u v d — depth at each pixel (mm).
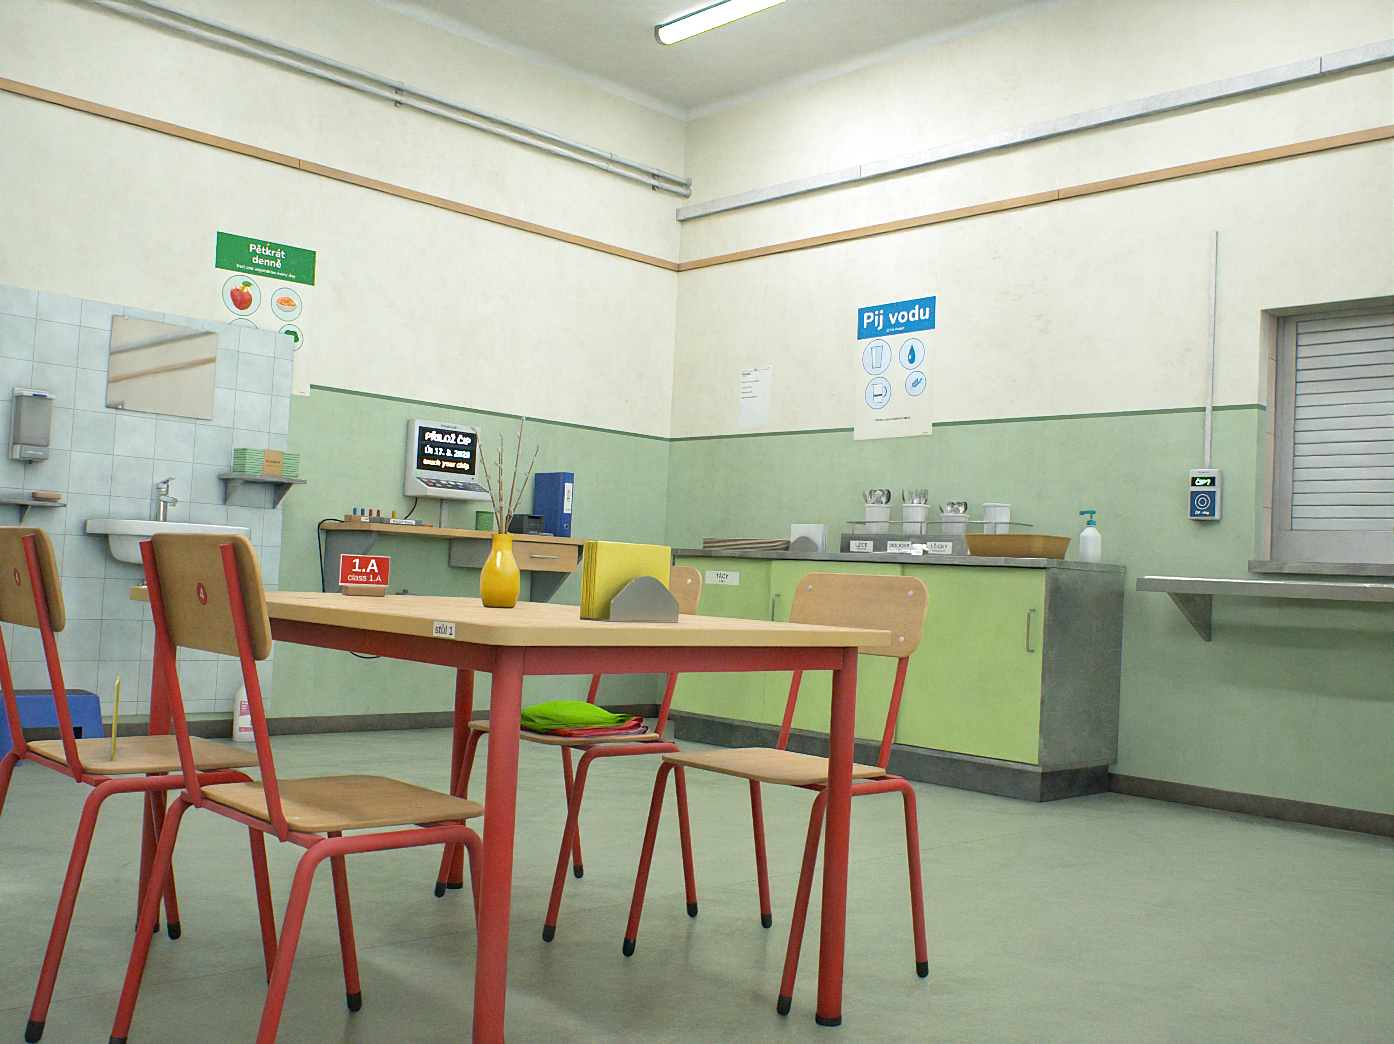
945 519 5297
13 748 2191
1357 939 2834
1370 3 4380
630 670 1823
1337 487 4520
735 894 2982
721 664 1948
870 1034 2087
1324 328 4587
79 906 2582
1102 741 4771
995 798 4576
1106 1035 2134
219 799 1785
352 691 5479
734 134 6541
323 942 2434
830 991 2119
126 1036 1814
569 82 6268
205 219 5034
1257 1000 2361
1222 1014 2271
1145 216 4923
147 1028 1941
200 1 5013
